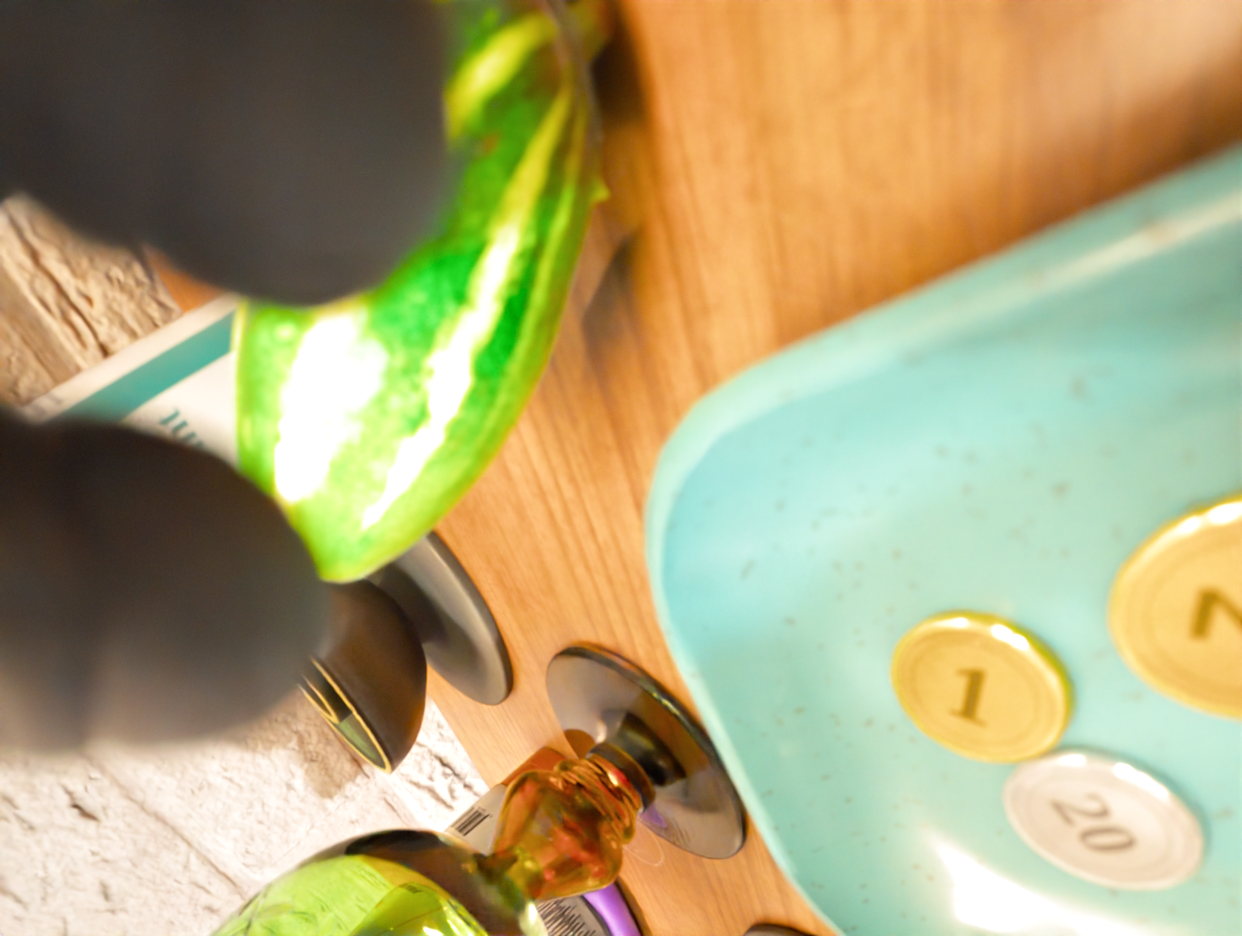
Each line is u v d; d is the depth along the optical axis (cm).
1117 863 10.2
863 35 6.7
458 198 8.0
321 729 34.8
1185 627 7.4
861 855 13.6
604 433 13.1
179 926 34.2
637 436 12.6
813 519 9.7
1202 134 5.7
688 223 9.2
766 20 7.2
